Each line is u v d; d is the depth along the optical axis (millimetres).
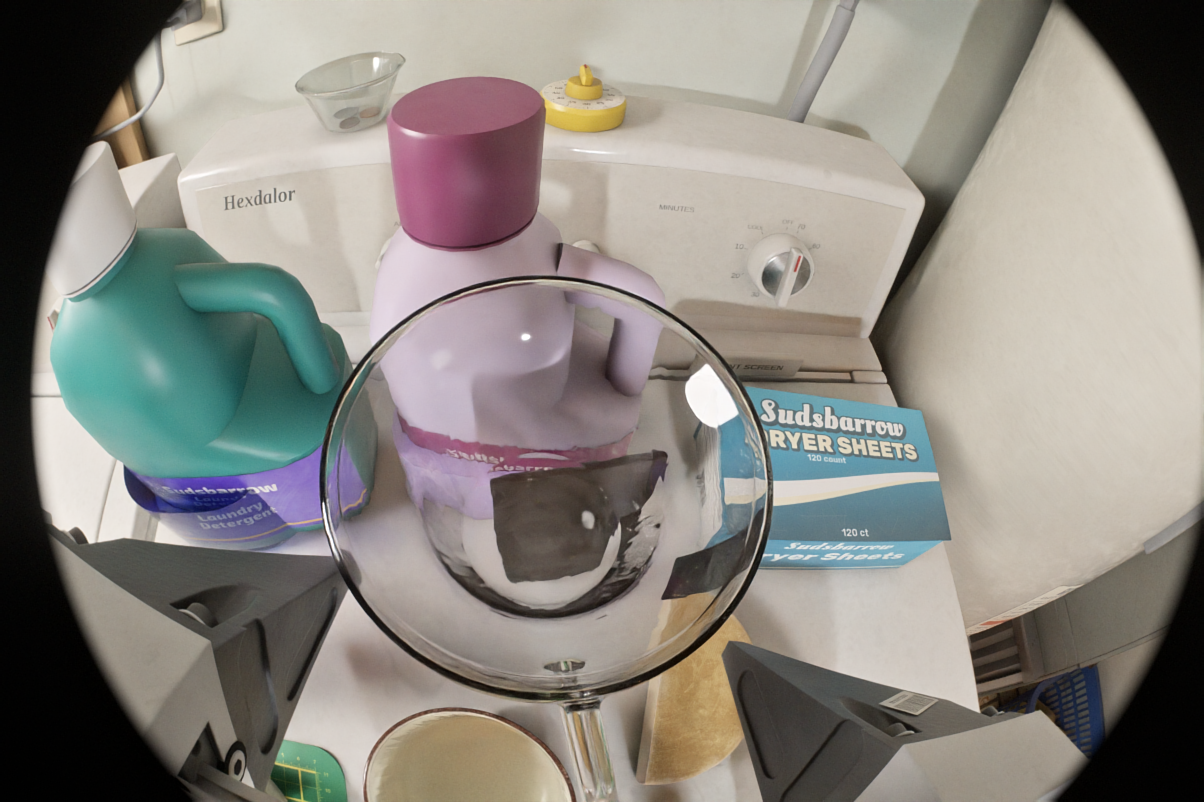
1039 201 307
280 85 390
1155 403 239
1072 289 289
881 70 451
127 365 166
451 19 383
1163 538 285
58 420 311
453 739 267
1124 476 284
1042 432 346
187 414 204
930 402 473
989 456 406
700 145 383
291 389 268
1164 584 477
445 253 204
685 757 265
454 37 400
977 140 518
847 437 365
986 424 403
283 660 62
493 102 175
